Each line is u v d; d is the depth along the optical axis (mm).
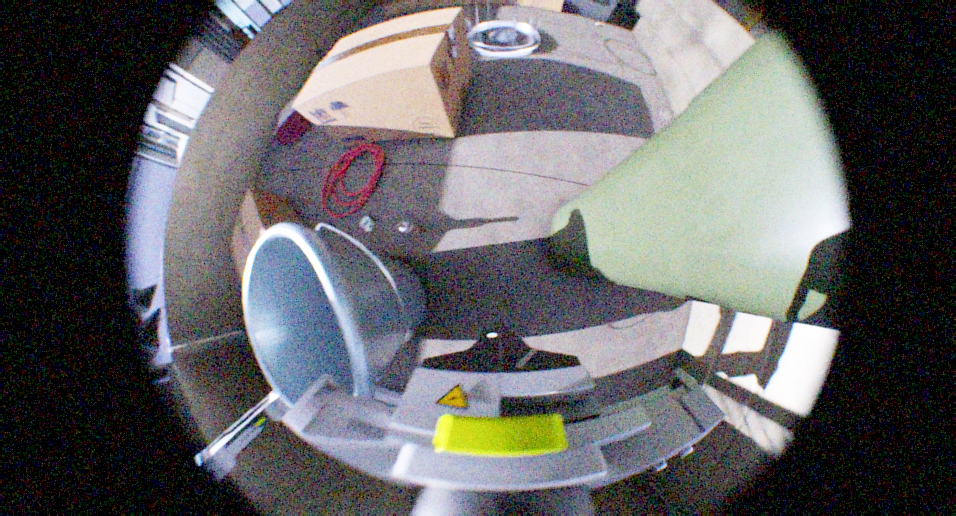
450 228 398
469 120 424
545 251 383
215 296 288
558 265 323
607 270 168
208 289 256
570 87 425
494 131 417
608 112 411
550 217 390
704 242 59
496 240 391
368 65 213
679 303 347
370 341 156
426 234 400
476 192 403
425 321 381
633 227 124
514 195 398
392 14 543
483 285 383
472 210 400
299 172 450
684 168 70
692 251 67
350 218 415
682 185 73
